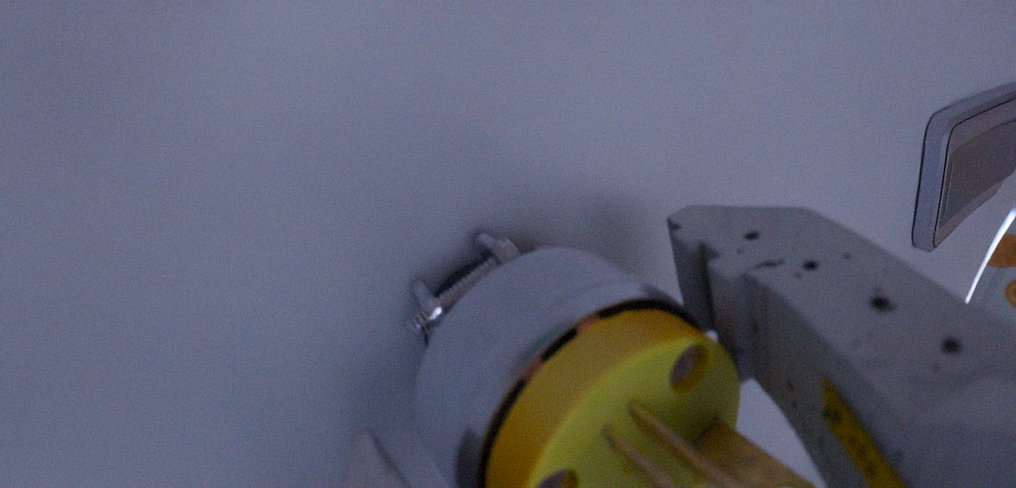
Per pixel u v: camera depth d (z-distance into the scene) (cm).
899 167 17.8
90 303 6.3
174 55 6.1
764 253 6.5
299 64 7.1
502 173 9.3
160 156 6.4
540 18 8.8
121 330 6.6
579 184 10.3
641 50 10.1
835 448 5.3
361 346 8.8
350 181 7.9
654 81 10.5
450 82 8.3
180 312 7.1
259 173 7.2
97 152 5.9
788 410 6.5
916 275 5.2
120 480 7.2
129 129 6.0
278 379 8.2
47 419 6.5
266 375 8.1
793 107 13.1
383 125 7.9
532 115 9.2
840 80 14.0
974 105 19.5
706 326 8.0
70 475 6.8
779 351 6.2
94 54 5.6
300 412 8.6
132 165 6.2
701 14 10.6
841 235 6.3
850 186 15.9
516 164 9.4
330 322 8.4
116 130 5.9
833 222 6.6
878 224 18.0
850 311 5.2
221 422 7.9
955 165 18.8
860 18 13.9
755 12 11.4
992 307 30.6
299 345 8.3
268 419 8.3
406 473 10.2
